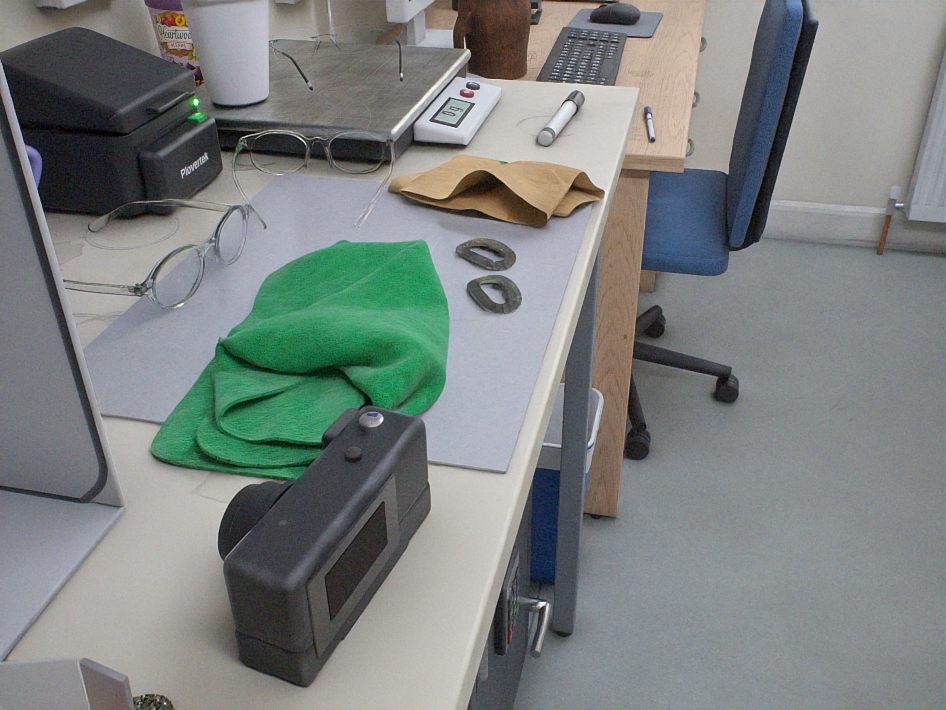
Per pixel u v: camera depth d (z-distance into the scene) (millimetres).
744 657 1499
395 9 1602
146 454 518
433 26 2032
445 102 976
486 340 614
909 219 2608
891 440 1975
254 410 537
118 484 468
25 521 467
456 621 415
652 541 1723
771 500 1817
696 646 1518
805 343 2306
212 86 907
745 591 1618
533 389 569
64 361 429
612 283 1502
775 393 2125
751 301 2488
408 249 647
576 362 1246
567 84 1110
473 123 943
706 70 2619
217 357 569
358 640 407
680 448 1957
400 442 428
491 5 1587
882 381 2163
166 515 476
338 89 964
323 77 1002
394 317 582
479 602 425
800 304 2472
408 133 910
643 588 1625
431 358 538
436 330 588
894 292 2524
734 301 2489
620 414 1634
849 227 2745
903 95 2535
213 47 878
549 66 1684
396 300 622
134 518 474
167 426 532
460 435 527
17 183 381
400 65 990
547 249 728
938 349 2278
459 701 386
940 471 1888
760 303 2479
